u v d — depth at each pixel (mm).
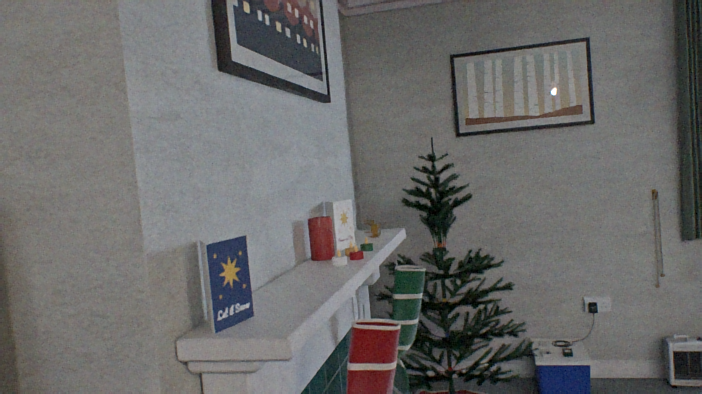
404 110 3543
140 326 866
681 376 3139
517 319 3481
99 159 861
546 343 3324
